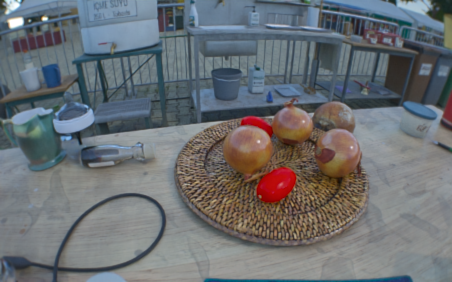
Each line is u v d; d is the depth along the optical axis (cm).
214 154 41.9
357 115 59.1
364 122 55.6
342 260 24.3
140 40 173.5
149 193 34.2
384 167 39.4
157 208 31.7
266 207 31.1
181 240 27.3
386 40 215.3
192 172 35.9
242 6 212.4
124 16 156.6
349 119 46.4
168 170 39.0
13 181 34.7
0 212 28.3
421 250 23.9
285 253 25.7
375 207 31.1
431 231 26.1
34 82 156.1
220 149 43.1
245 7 198.7
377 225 28.2
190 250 26.2
